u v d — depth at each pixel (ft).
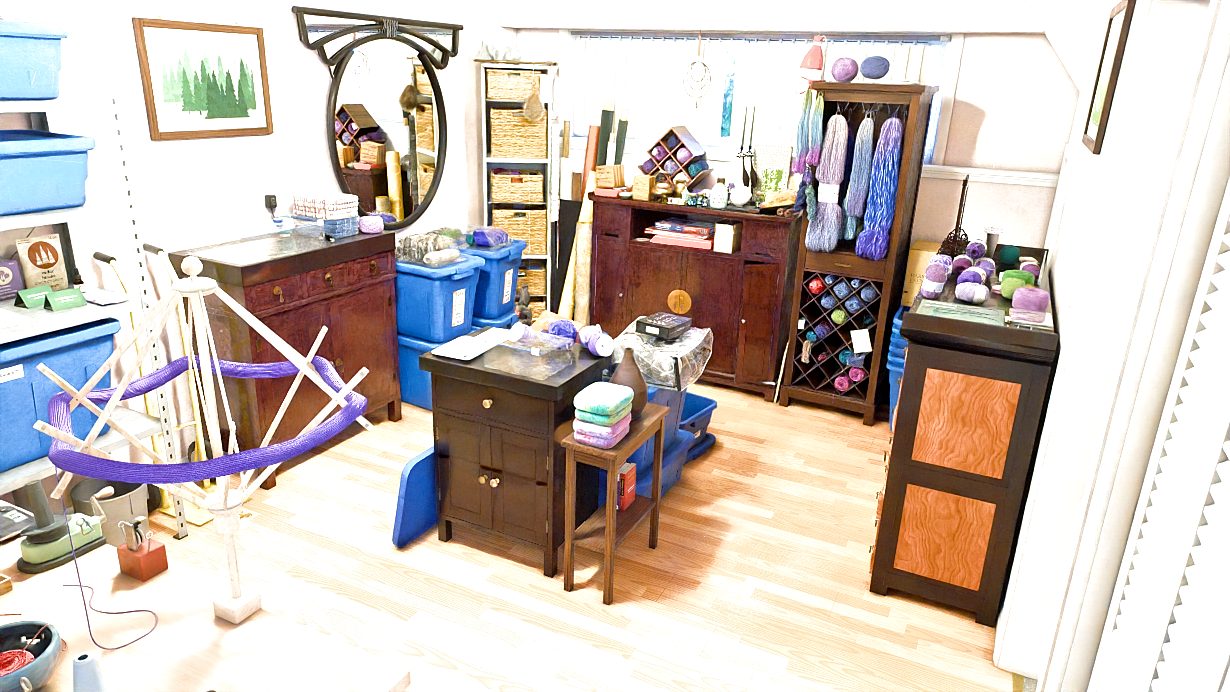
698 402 13.671
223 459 4.133
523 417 9.383
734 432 14.125
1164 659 3.362
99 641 5.009
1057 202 13.566
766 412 15.017
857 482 12.538
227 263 10.697
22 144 8.052
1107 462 4.337
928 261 14.049
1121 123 6.889
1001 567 9.060
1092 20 9.855
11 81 8.012
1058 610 5.031
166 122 10.819
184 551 10.190
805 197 13.953
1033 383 8.381
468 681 8.204
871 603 9.660
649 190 15.544
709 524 11.209
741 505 11.736
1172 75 6.639
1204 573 3.021
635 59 16.856
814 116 13.515
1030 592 8.310
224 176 11.785
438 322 13.828
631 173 17.104
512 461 9.648
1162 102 6.716
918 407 8.987
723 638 8.961
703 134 16.671
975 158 14.438
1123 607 4.162
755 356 15.208
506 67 15.778
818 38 13.408
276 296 11.184
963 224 14.519
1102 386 7.490
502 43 17.340
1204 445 3.267
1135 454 4.187
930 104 13.865
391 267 13.208
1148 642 3.551
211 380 4.782
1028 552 8.207
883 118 14.382
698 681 8.317
